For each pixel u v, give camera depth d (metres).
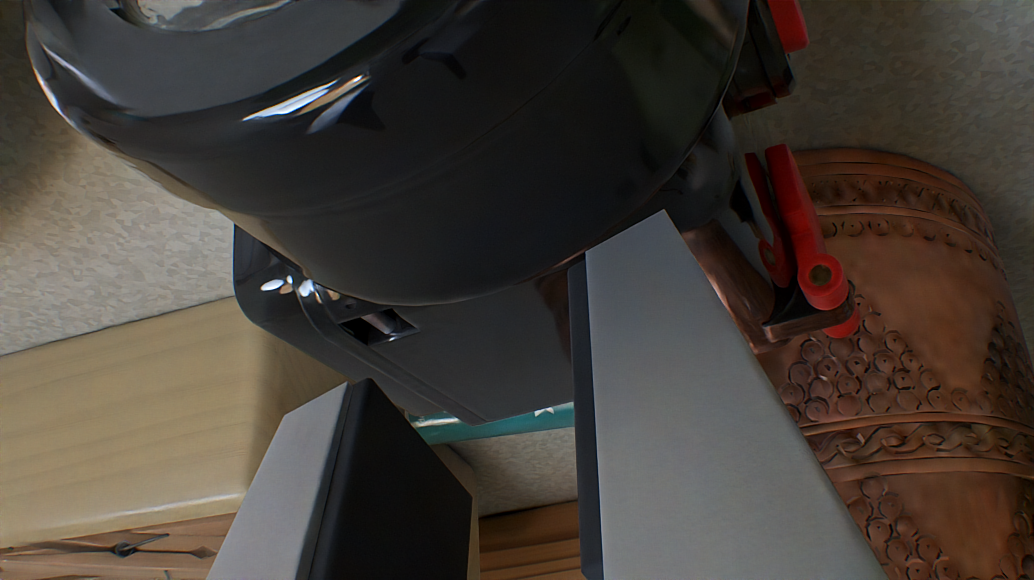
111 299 0.244
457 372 0.148
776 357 0.187
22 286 0.237
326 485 0.079
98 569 0.292
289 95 0.085
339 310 0.131
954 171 0.216
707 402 0.060
